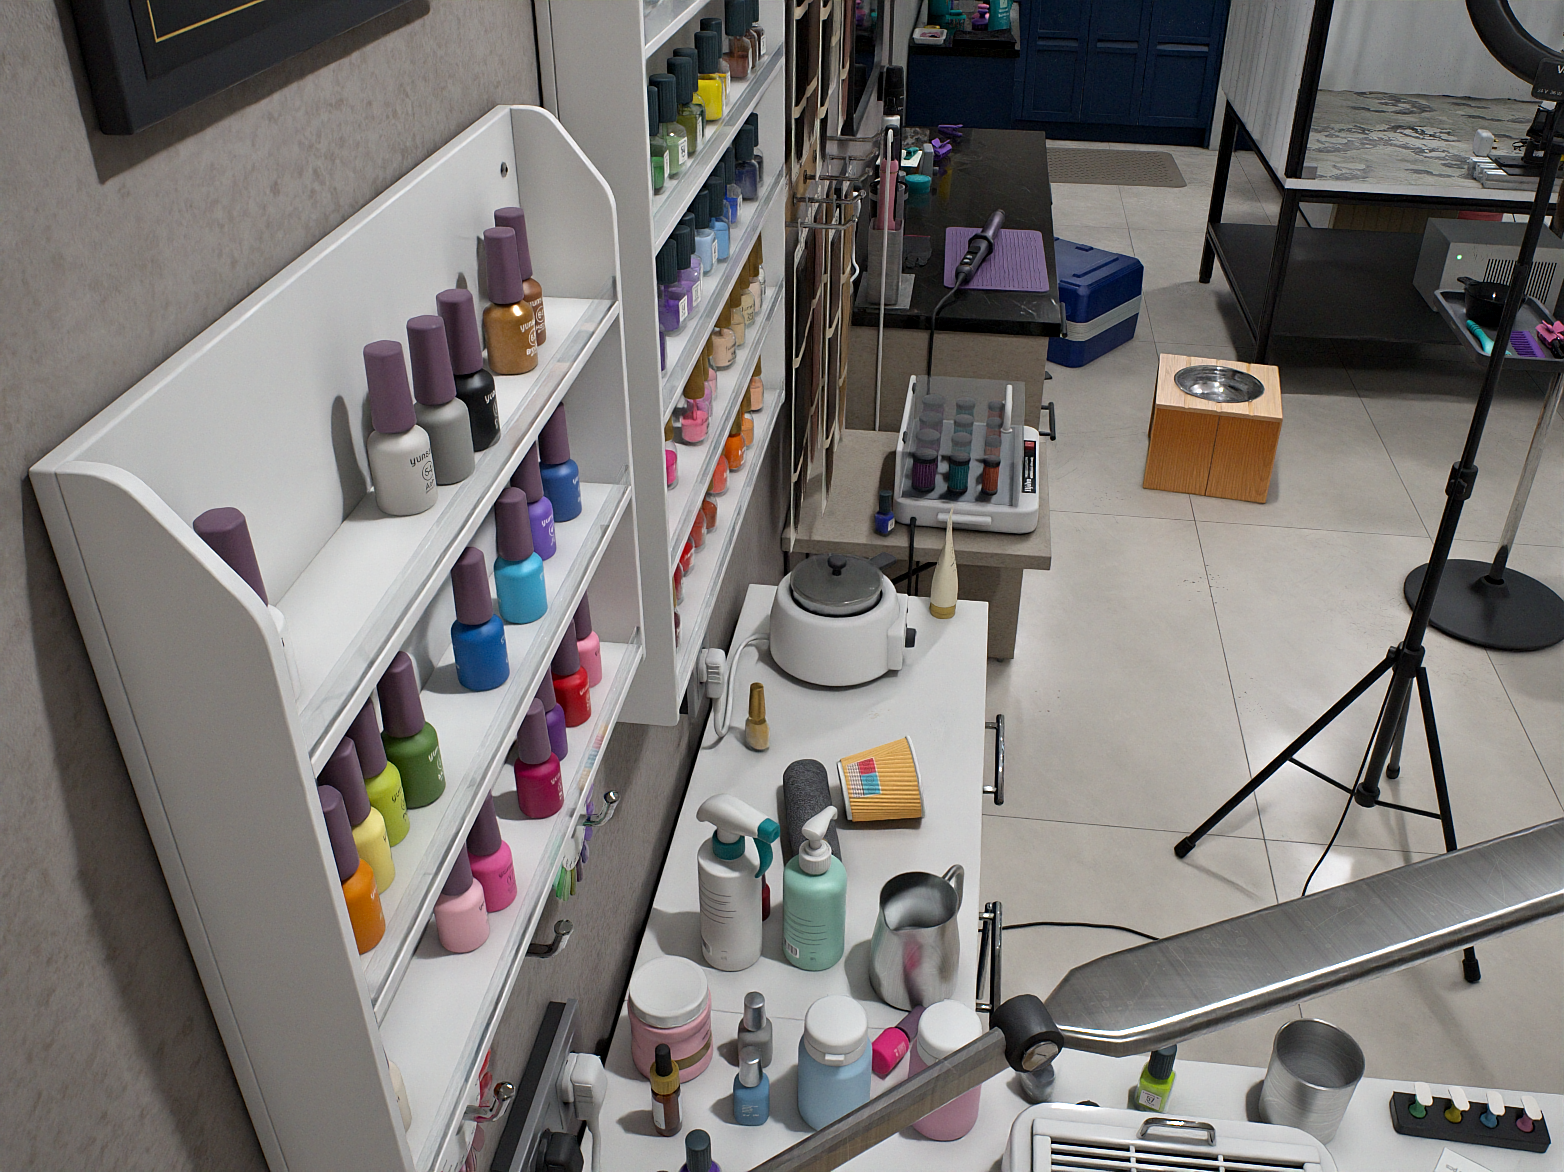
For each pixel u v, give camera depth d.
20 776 0.421
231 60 0.487
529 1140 0.952
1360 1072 1.096
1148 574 3.318
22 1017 0.429
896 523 2.330
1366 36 4.538
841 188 2.726
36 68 0.402
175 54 0.451
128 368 0.463
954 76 4.760
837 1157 0.593
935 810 1.489
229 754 0.464
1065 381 4.268
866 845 1.443
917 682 1.685
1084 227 5.547
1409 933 0.639
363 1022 0.533
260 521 0.538
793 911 1.264
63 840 0.445
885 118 3.279
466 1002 0.709
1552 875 0.671
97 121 0.434
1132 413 4.076
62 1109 0.453
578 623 0.911
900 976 1.236
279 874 0.493
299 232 0.575
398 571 0.577
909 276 2.764
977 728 1.609
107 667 0.450
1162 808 2.611
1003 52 4.688
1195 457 3.597
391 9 0.617
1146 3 6.253
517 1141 0.954
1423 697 2.206
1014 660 3.018
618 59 0.854
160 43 0.442
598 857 1.191
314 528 0.586
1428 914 0.649
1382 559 3.380
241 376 0.515
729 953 1.283
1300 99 3.622
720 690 1.499
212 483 0.501
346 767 0.561
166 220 0.477
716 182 1.238
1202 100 6.450
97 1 0.410
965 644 1.753
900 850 1.437
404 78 0.667
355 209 0.626
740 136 1.401
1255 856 2.500
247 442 0.524
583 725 0.904
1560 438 3.957
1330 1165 1.041
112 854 0.474
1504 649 3.054
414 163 0.688
